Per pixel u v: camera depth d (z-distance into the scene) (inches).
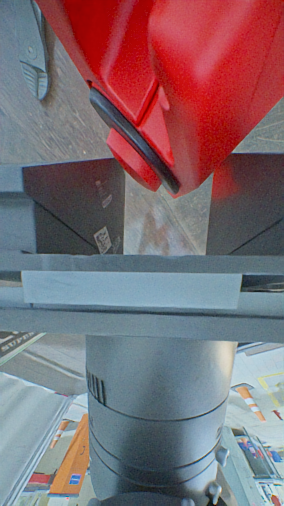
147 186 2.60
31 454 15.79
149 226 8.05
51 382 19.39
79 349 14.93
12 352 3.79
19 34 4.48
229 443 81.16
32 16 4.32
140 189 7.07
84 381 19.17
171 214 7.70
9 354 3.71
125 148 2.08
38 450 15.60
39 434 17.23
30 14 4.30
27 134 6.01
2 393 16.88
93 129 5.92
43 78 5.07
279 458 174.75
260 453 125.41
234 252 1.98
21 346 4.05
